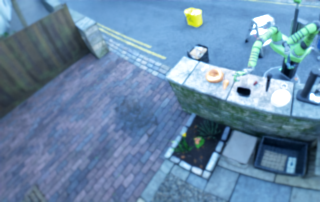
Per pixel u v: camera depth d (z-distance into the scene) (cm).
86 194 74.2
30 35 197.3
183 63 196.9
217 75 173.2
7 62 144.7
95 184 87.6
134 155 137.7
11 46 156.2
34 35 206.2
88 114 183.0
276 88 149.6
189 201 91.2
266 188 100.8
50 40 242.5
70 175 86.6
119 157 129.9
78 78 256.0
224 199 93.9
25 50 183.3
